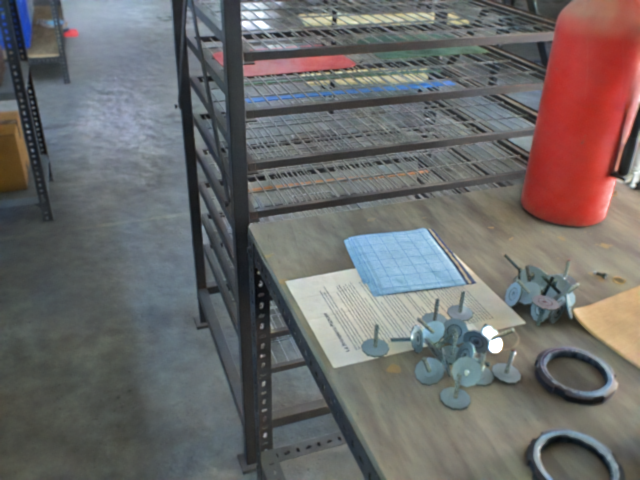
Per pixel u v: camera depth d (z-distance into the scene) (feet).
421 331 2.827
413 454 2.309
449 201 4.096
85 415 5.736
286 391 6.064
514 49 18.188
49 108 12.836
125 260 7.993
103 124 12.130
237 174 3.940
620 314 3.059
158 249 8.242
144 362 6.366
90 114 12.592
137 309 7.120
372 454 2.309
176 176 10.188
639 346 2.854
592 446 2.324
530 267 3.203
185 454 5.385
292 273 3.321
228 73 3.615
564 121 3.573
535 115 4.918
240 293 4.384
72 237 8.450
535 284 3.058
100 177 10.083
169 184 9.927
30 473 5.179
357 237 3.606
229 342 6.667
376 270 3.314
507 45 18.592
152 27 19.450
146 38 18.203
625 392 2.616
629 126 3.594
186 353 6.499
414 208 3.998
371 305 3.089
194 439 5.528
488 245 3.623
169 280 7.633
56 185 9.793
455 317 3.006
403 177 10.379
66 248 8.205
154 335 6.735
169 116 12.610
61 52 14.104
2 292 7.335
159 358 6.423
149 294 7.374
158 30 19.119
